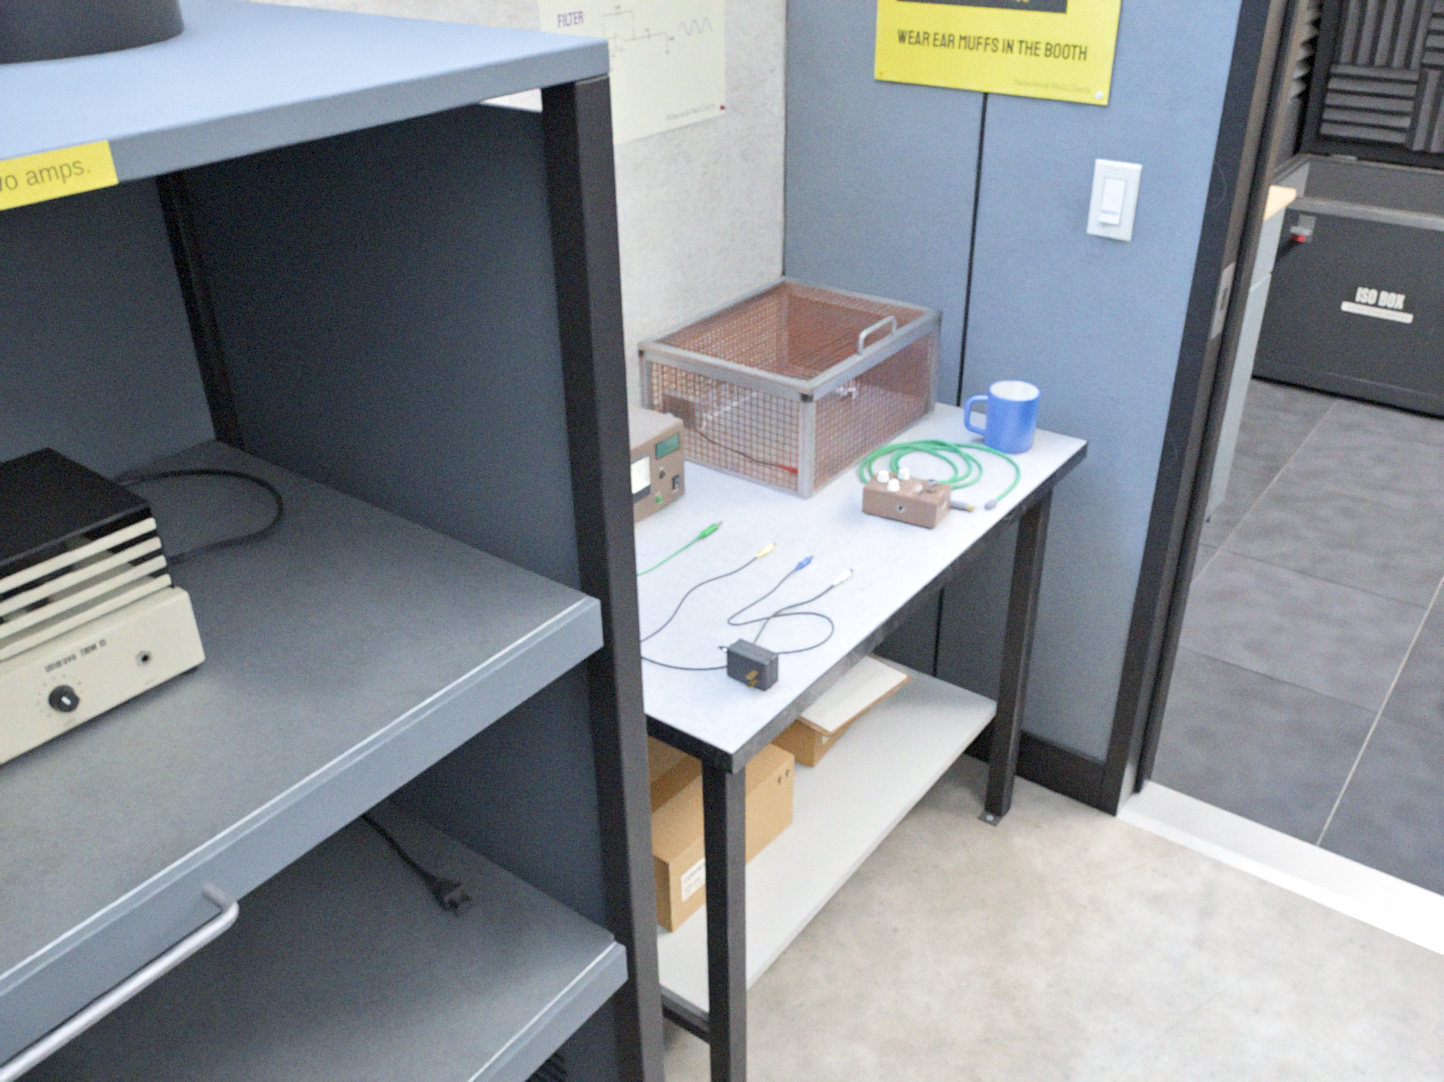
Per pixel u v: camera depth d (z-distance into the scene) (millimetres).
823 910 2214
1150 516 2105
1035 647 2374
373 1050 1237
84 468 1020
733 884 1549
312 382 1318
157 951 840
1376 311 3911
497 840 1482
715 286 2219
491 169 1030
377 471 1313
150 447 1396
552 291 1045
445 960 1334
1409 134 4202
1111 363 2048
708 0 1977
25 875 839
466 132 1030
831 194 2235
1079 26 1854
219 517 1271
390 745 964
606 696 1206
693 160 2068
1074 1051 1955
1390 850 2319
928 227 2146
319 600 1132
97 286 1295
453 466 1229
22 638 950
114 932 807
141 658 997
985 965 2104
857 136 2157
